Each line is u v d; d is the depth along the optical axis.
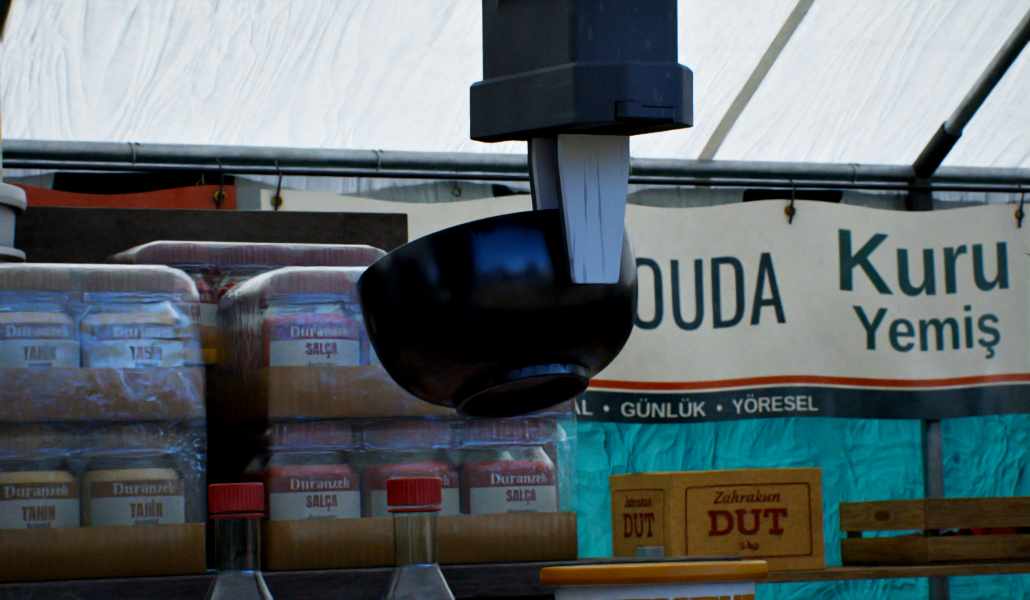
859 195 5.566
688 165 5.358
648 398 5.267
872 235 5.481
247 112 4.942
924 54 5.294
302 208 5.010
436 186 5.189
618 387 5.251
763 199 5.477
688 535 4.626
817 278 5.438
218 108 4.912
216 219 2.404
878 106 5.411
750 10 5.009
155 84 4.815
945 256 5.547
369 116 5.026
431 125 5.096
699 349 5.317
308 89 4.906
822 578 4.639
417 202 5.169
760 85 5.244
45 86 4.759
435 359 1.094
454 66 4.918
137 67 4.763
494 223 1.083
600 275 1.082
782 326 5.399
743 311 5.372
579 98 1.041
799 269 5.426
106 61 4.731
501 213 5.174
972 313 5.560
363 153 5.086
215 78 4.830
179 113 4.903
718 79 5.187
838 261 5.452
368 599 1.766
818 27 5.125
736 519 4.661
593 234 1.081
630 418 5.259
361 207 5.047
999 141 5.617
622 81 1.036
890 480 5.553
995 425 5.662
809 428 5.479
